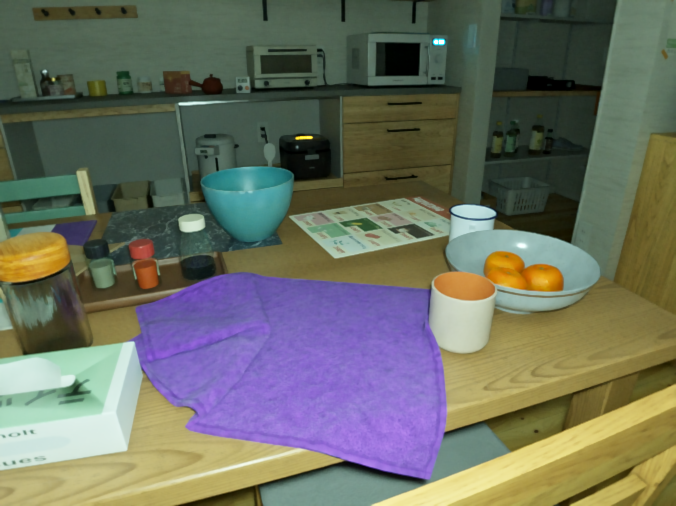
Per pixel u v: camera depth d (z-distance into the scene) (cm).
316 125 278.5
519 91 266.9
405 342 56.9
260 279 72.7
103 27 223.3
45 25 214.5
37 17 210.9
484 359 54.2
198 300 66.7
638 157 157.6
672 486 112.5
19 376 41.8
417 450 44.3
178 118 213.4
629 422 33.8
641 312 63.5
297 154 240.8
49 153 236.4
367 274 75.6
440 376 50.5
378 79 240.4
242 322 57.2
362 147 247.5
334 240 89.3
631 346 56.0
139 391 49.2
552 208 327.0
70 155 240.3
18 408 39.5
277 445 42.3
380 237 90.6
